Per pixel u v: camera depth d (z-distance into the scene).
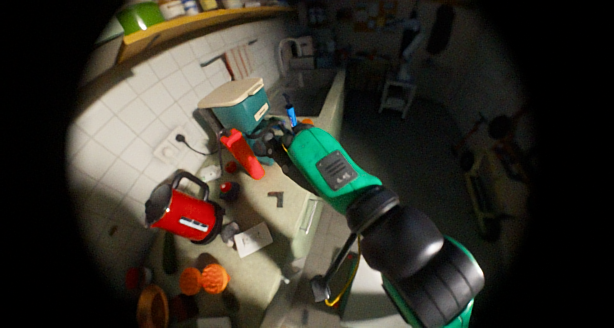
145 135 0.371
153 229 0.417
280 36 1.032
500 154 0.638
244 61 0.698
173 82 0.425
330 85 0.947
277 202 0.467
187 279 0.281
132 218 0.337
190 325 0.227
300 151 0.166
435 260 0.068
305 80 1.284
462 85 1.454
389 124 1.859
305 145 0.166
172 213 0.280
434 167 1.321
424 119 1.826
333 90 0.898
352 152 1.655
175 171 0.515
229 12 0.380
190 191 0.542
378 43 1.795
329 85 0.952
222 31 0.547
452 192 1.097
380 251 0.091
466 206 0.969
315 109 0.772
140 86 0.313
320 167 0.153
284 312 0.640
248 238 0.365
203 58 0.514
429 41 1.411
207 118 0.635
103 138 0.236
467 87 1.354
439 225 0.957
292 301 0.836
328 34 1.534
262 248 0.377
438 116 1.827
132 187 0.341
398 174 1.367
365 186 0.138
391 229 0.093
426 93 2.002
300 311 0.781
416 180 1.280
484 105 1.076
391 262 0.082
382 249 0.090
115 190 0.283
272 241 0.355
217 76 0.621
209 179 0.569
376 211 0.112
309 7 1.407
